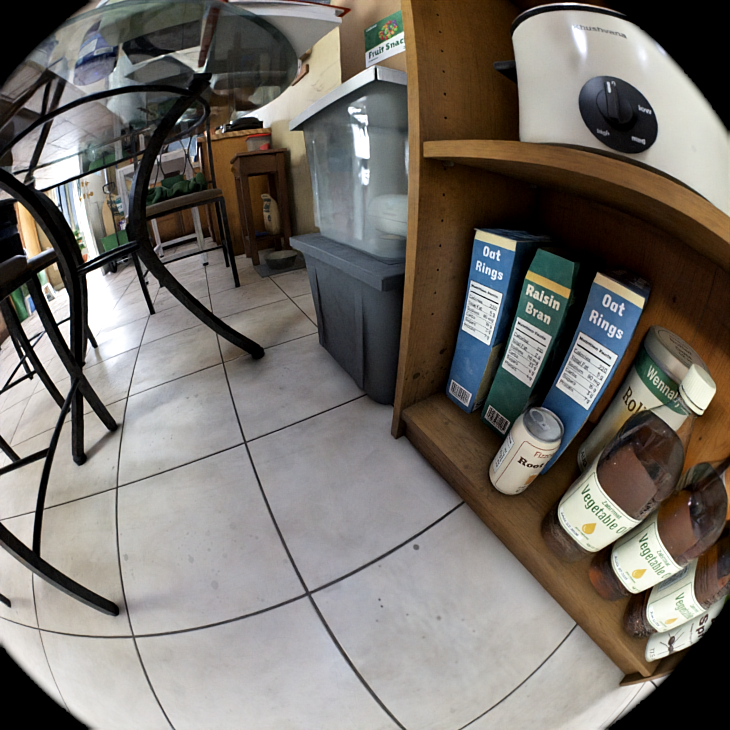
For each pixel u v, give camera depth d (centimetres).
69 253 37.8
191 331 88.1
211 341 81.6
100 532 30.6
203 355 75.4
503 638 20.0
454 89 19.0
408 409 45.6
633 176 7.6
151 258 54.0
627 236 23.7
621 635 8.7
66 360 36.9
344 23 25.0
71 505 32.9
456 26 12.8
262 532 36.1
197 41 17.3
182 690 12.7
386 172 69.4
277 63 34.1
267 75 40.3
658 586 8.6
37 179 125.4
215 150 126.3
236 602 26.7
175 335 86.7
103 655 11.7
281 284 118.5
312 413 56.5
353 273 40.6
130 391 62.7
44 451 24.3
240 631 23.2
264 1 12.8
